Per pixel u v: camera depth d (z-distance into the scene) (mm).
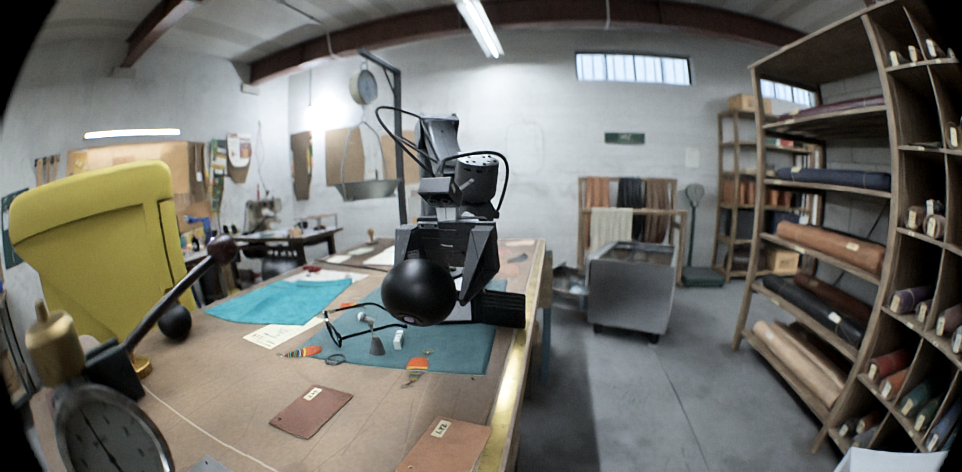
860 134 921
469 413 367
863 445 478
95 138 1298
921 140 397
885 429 408
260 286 851
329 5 2251
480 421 352
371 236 1456
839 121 884
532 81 3376
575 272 2871
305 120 3971
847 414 690
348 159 3973
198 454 227
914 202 475
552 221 3707
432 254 458
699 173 3262
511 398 394
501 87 3452
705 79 2982
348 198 1119
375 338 498
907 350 508
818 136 1289
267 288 826
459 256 446
